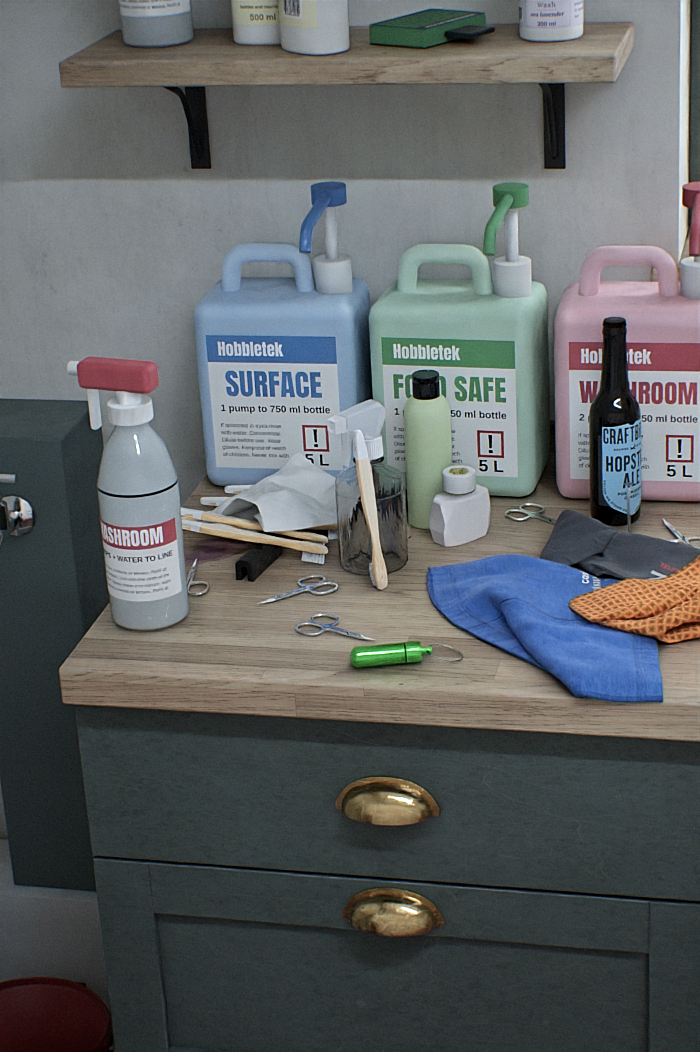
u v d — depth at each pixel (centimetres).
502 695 192.8
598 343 225.6
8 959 280.2
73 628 260.0
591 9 230.3
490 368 229.3
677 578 211.4
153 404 261.0
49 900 275.0
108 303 256.9
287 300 233.8
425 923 205.5
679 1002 204.8
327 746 202.0
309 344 233.1
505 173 239.6
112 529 205.0
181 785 207.5
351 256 247.6
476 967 209.3
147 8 227.6
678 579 211.2
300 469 236.4
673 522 227.2
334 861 207.1
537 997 209.1
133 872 212.9
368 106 240.1
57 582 257.8
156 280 254.3
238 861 209.6
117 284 255.6
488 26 231.3
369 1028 215.2
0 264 258.0
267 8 225.9
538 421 234.3
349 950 211.9
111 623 211.0
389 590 214.8
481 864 203.5
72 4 242.9
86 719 206.8
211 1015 219.0
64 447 250.9
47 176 252.1
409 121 239.7
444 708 194.6
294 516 224.4
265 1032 218.4
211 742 204.7
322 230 247.2
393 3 234.8
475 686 194.2
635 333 224.4
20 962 280.0
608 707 190.9
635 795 196.7
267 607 212.5
